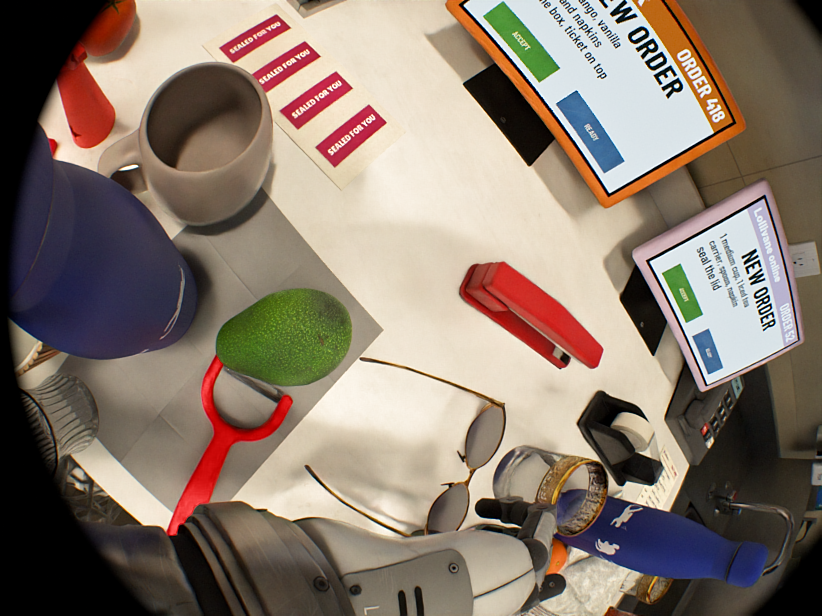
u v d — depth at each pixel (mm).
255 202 276
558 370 422
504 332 387
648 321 523
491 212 395
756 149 412
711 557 226
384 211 334
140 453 203
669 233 386
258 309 227
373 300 321
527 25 305
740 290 386
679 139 323
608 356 472
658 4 255
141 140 153
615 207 515
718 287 394
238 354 222
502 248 397
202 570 55
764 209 326
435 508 317
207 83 198
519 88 345
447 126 379
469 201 382
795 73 294
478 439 336
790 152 373
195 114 226
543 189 440
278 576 60
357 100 329
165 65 233
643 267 412
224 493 234
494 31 316
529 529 133
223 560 58
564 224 452
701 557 232
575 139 357
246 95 215
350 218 317
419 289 344
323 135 309
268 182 283
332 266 305
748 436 808
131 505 188
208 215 208
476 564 101
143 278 100
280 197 287
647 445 387
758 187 318
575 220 464
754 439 797
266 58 284
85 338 78
